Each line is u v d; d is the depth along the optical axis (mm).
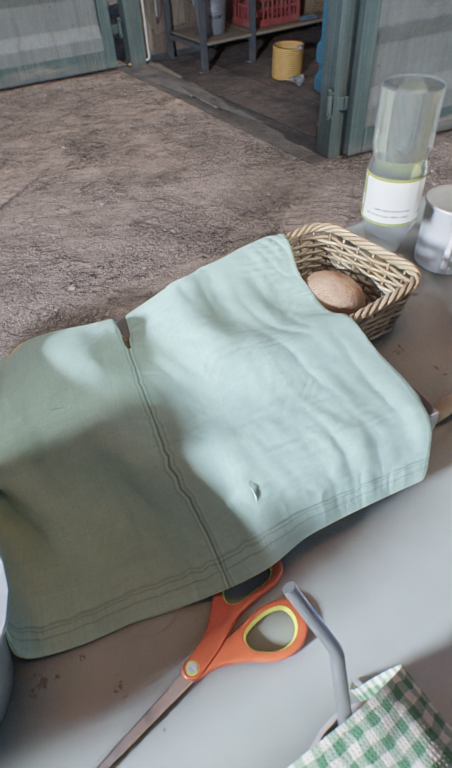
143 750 316
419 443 393
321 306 540
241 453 376
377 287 592
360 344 463
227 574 364
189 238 2131
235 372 446
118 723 327
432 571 386
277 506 358
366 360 449
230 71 3857
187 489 379
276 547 352
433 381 525
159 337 495
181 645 358
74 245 2138
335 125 2520
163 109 3322
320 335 469
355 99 2405
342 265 685
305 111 3146
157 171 2630
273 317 520
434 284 644
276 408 413
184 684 335
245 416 413
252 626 360
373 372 435
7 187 2583
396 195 563
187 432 416
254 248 582
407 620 362
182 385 455
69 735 324
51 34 3740
